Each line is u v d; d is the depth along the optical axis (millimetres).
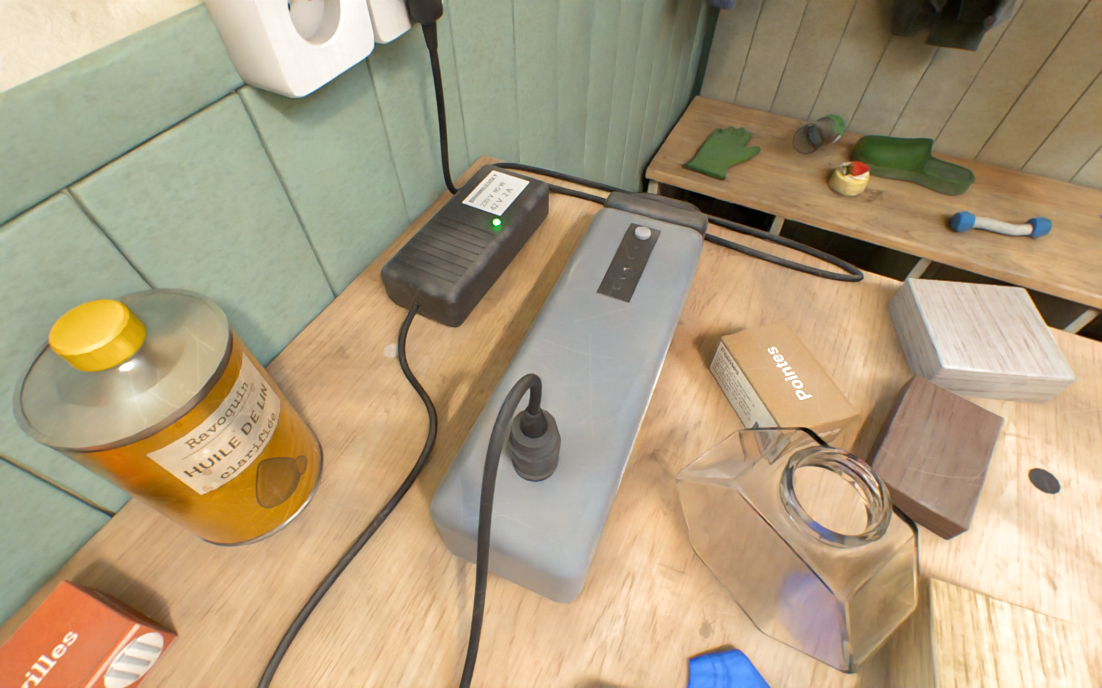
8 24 229
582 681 289
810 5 1231
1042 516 342
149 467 246
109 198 282
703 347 428
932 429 357
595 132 921
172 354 249
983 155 1284
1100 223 1152
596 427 300
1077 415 387
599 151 978
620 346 335
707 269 482
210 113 314
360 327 443
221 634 304
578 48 735
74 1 246
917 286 421
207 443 257
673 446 374
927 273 1559
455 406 396
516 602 313
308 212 408
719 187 1239
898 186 1237
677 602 313
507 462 287
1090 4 1025
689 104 1553
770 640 300
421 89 473
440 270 421
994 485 355
